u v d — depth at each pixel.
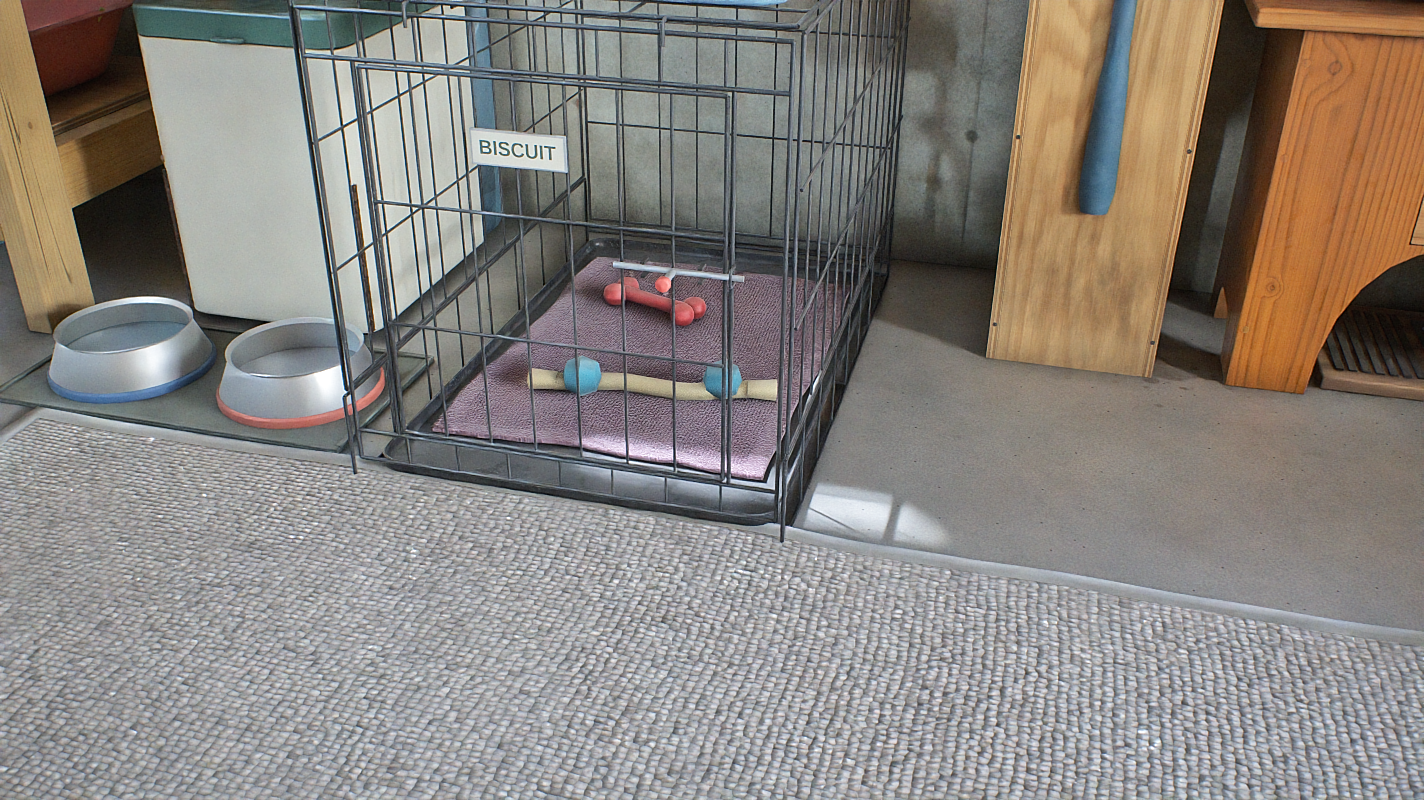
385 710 1.090
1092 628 1.194
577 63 1.899
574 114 2.019
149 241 2.037
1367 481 1.436
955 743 1.061
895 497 1.399
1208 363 1.690
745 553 1.285
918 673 1.137
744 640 1.174
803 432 1.343
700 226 2.052
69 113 1.839
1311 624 1.201
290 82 1.564
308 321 1.640
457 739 1.060
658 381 1.550
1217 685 1.126
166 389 1.585
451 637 1.175
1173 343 1.742
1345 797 1.011
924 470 1.449
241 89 1.587
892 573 1.266
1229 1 1.700
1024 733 1.071
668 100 1.968
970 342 1.739
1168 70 1.473
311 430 1.509
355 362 1.557
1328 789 1.019
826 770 1.033
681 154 2.004
